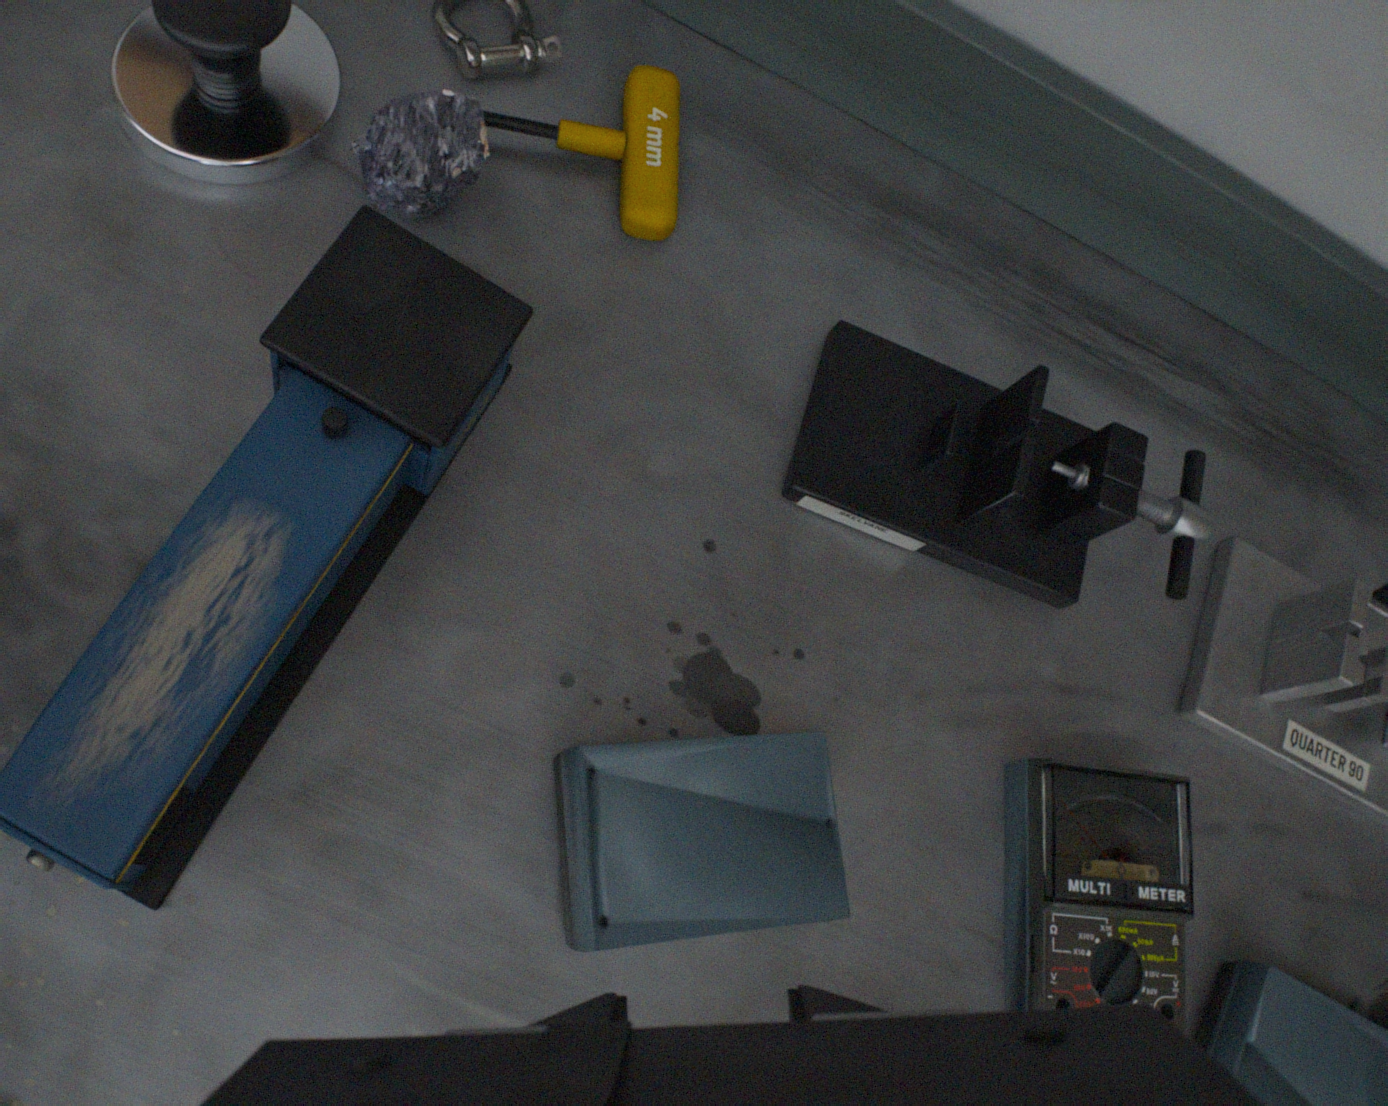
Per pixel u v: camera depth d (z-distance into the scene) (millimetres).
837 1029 159
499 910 392
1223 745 497
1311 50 434
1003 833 455
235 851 373
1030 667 479
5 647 370
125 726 323
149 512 395
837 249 510
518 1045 159
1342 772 497
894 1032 157
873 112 526
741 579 452
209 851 371
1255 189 499
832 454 464
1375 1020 482
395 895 384
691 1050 154
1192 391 547
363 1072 152
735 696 438
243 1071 153
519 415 444
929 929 435
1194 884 473
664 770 388
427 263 377
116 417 400
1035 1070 141
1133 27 459
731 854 389
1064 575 480
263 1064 155
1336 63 434
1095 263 552
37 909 352
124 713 323
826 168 520
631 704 425
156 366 409
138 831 317
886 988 424
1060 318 536
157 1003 354
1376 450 575
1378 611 486
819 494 457
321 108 440
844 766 443
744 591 451
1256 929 476
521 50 476
